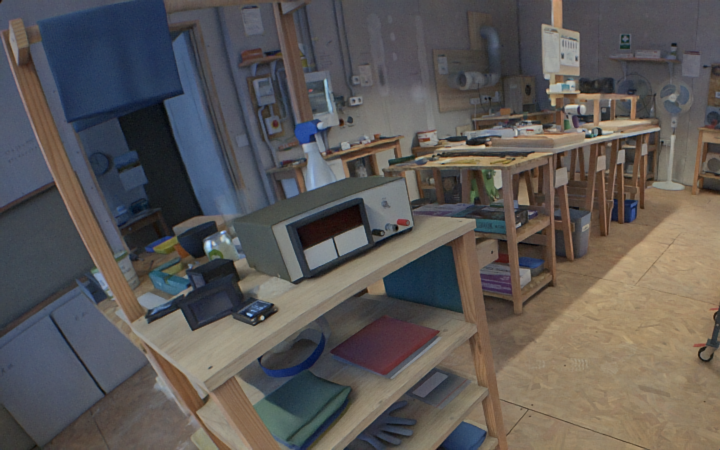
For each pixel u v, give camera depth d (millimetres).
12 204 985
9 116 775
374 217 608
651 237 3066
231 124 1996
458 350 1908
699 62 3578
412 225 682
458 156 1906
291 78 605
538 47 4126
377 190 589
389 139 2768
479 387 977
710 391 1670
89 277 906
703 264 2675
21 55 174
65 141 1114
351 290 530
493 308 2204
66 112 262
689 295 2313
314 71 2264
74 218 367
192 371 386
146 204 3136
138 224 2903
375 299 963
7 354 1174
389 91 3025
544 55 2104
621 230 3186
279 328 445
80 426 1555
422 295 972
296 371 732
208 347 424
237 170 2192
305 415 601
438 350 780
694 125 4102
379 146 2758
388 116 3151
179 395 622
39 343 1340
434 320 868
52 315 1384
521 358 1849
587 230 2656
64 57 222
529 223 1987
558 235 2641
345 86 2555
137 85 336
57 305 1404
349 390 649
